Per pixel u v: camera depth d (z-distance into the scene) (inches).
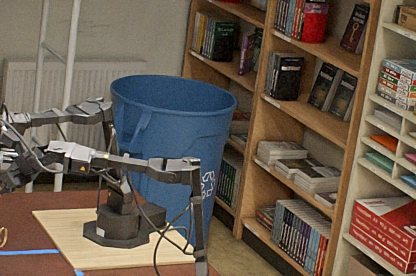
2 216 132.36
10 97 224.66
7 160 113.04
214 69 247.04
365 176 185.46
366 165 180.95
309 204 221.49
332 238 193.12
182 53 243.95
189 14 241.40
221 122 203.30
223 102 215.58
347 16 207.79
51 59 228.17
